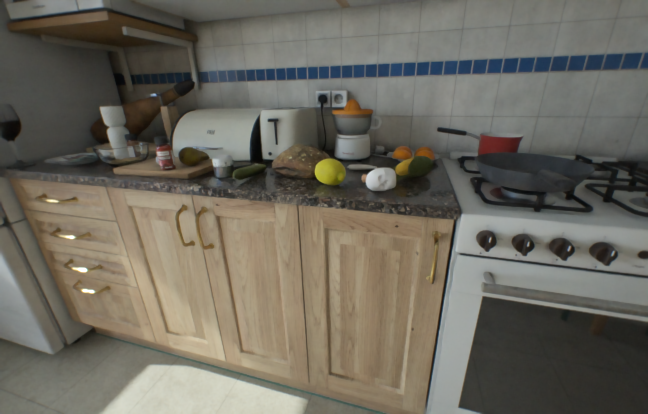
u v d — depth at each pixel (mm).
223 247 895
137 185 845
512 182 618
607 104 958
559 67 956
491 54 998
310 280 838
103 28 1014
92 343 1375
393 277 757
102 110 1044
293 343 956
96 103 1348
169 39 1161
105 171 956
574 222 559
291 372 1013
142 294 1095
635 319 581
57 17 956
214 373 1217
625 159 998
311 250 798
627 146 984
